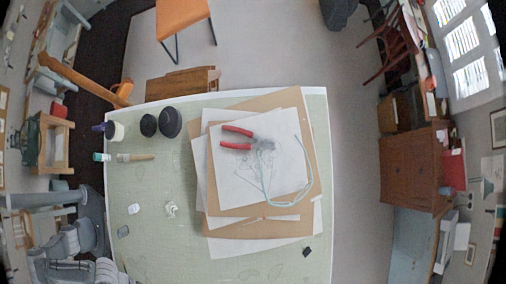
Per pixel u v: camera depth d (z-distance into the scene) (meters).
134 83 1.551
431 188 0.759
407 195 1.050
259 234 0.555
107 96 0.517
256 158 0.541
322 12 1.557
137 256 0.546
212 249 0.552
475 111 0.449
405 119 1.289
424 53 0.864
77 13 1.274
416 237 1.025
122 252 0.545
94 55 1.594
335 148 1.513
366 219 1.460
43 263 0.157
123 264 0.532
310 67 1.570
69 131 1.513
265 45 1.582
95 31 1.627
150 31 1.598
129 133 0.582
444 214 0.756
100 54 1.593
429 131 0.791
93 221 0.630
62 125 1.296
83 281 0.228
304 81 1.558
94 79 1.566
